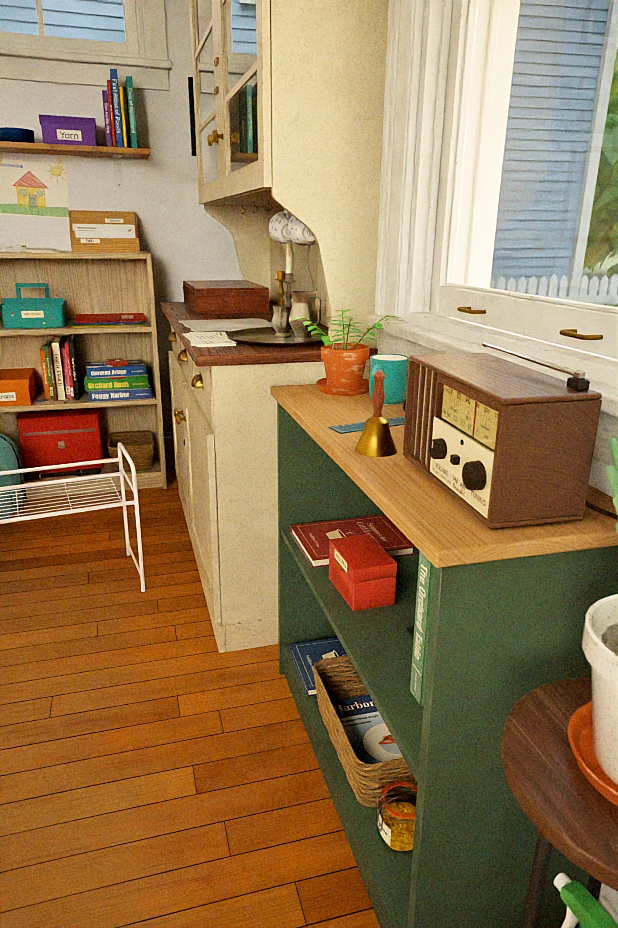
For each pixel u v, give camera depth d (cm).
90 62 274.6
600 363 95.6
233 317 233.1
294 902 121.8
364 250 165.9
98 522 276.1
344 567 133.4
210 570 187.7
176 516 282.4
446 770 90.3
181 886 124.6
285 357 167.8
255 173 162.6
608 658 58.1
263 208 275.5
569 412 78.8
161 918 119.1
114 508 290.0
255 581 187.7
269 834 135.0
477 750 90.6
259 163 157.4
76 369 294.3
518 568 82.4
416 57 139.6
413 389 104.0
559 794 62.0
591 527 83.9
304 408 138.7
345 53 150.7
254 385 169.2
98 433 306.0
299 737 160.3
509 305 123.4
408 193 148.1
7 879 126.1
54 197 288.6
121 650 192.7
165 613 211.2
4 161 279.7
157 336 318.3
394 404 142.3
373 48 151.9
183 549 253.3
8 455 273.3
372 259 167.2
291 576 173.3
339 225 162.4
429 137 143.1
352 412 135.9
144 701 172.1
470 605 82.3
